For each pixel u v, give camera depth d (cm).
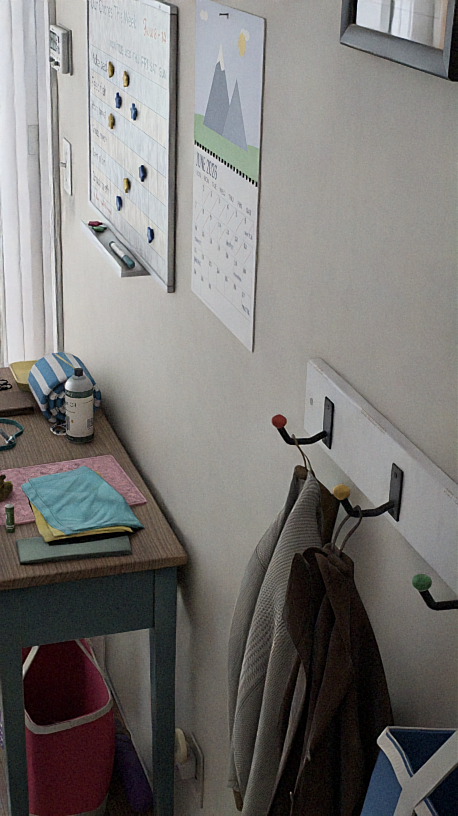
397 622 132.0
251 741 150.0
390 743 106.1
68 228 281.7
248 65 157.6
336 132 134.3
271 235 156.7
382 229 125.9
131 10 206.5
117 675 279.8
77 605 205.0
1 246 384.1
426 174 115.7
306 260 146.3
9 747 211.0
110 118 225.4
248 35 156.5
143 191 210.9
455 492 113.9
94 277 260.3
